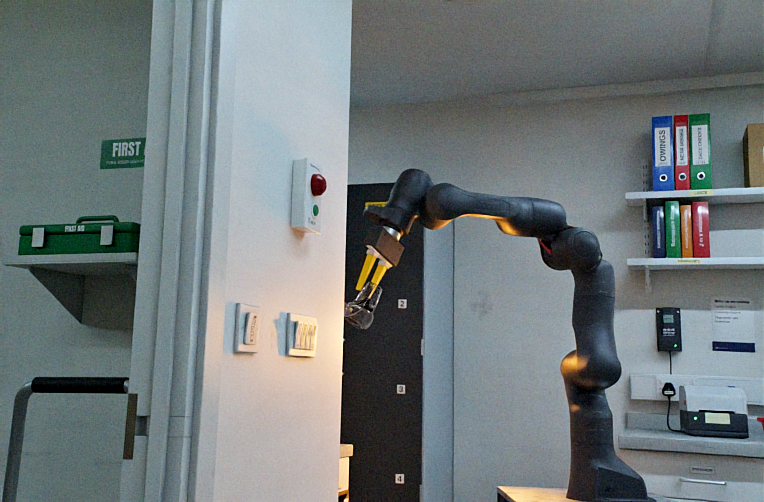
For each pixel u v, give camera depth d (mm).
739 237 3695
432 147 4140
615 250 3826
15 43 2469
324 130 2092
